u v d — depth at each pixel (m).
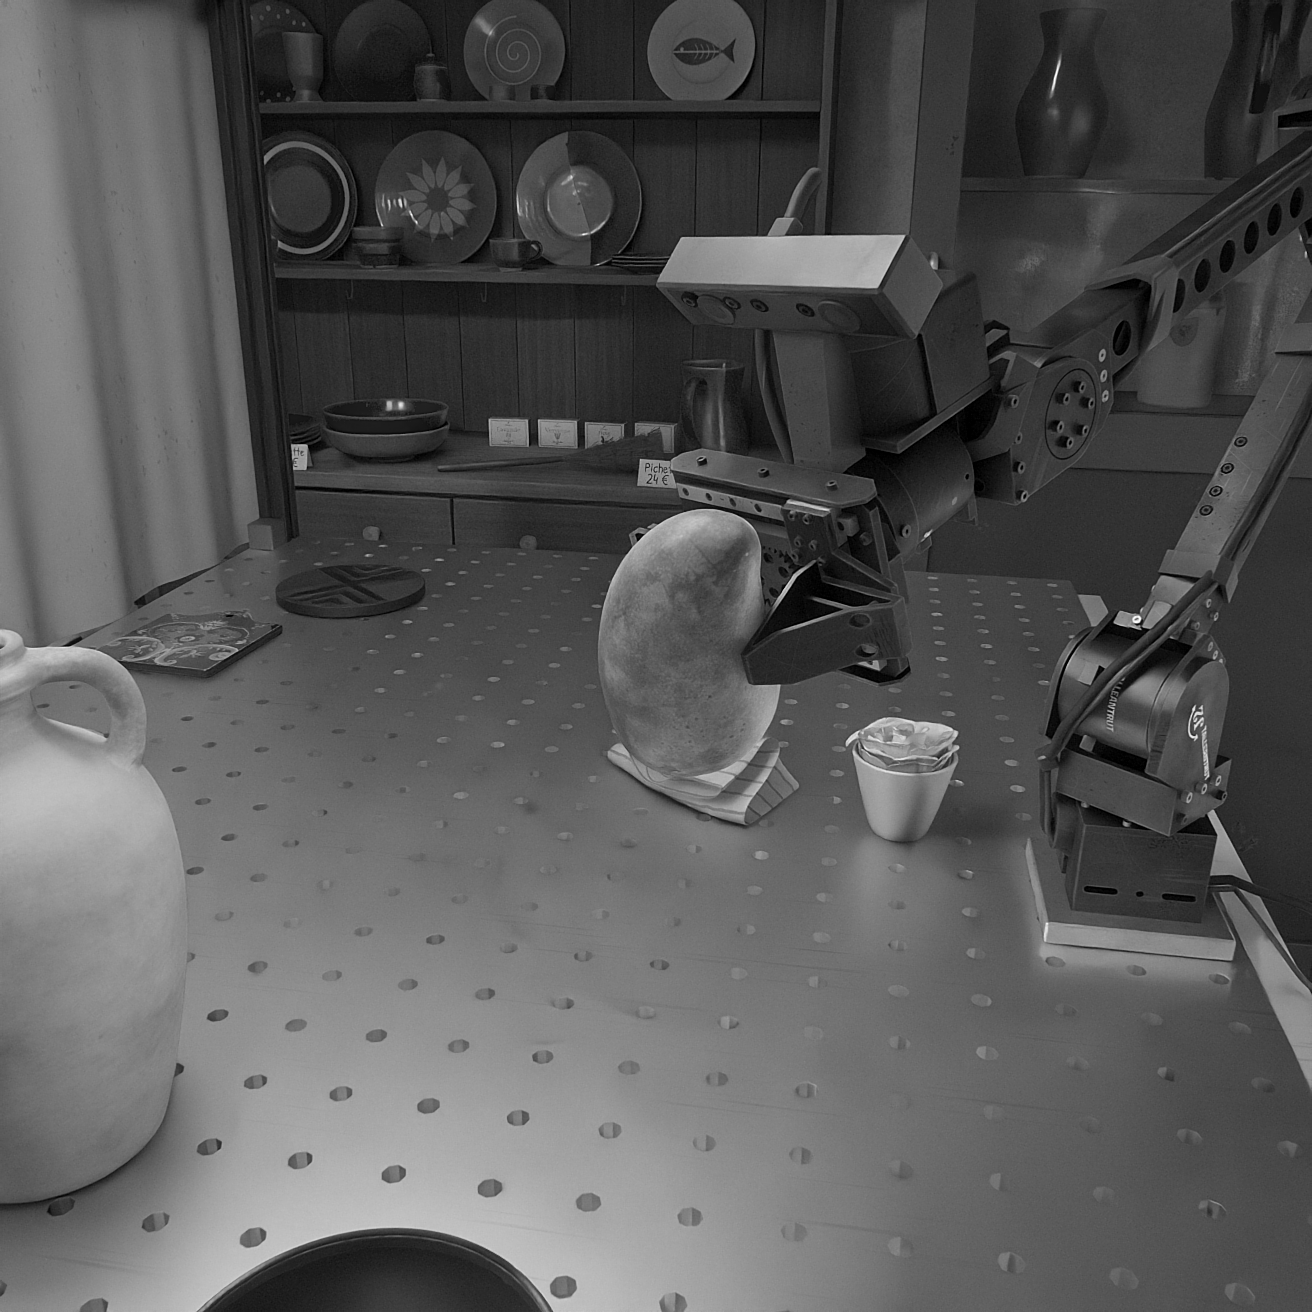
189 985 0.765
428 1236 0.511
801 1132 0.650
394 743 1.107
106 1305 0.547
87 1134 0.586
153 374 1.487
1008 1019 0.741
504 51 2.460
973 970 0.789
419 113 2.350
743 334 2.585
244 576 1.585
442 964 0.789
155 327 1.482
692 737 0.495
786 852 0.929
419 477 2.314
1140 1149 0.640
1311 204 0.727
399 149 2.558
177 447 1.542
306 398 2.810
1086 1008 0.752
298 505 2.393
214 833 0.948
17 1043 0.541
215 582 1.559
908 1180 0.619
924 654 1.336
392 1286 0.516
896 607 0.461
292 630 1.390
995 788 1.033
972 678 1.270
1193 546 0.794
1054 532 2.014
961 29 1.773
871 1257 0.573
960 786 1.036
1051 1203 0.605
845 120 2.423
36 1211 0.594
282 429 1.705
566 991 0.764
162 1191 0.607
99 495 1.371
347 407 2.517
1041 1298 0.552
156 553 1.532
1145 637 0.754
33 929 0.529
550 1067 0.697
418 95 2.354
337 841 0.938
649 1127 0.653
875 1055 0.709
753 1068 0.698
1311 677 2.028
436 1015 0.740
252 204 1.578
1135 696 0.752
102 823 0.556
